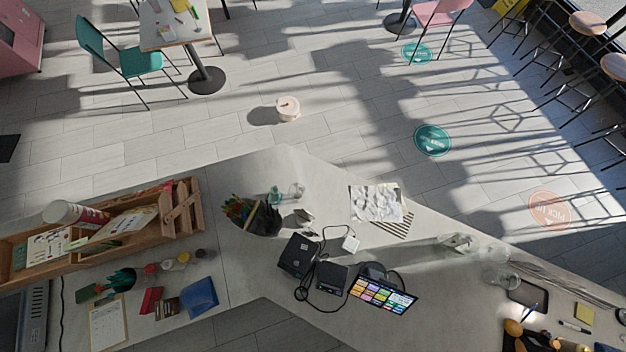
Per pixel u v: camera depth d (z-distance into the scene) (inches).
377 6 127.36
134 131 98.30
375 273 45.54
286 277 47.18
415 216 52.09
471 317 44.96
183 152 94.94
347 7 129.01
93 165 92.37
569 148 97.72
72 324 43.78
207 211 51.96
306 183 54.68
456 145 97.62
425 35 121.59
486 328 44.32
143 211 34.68
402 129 100.21
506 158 95.65
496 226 85.32
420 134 99.37
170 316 41.65
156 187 42.35
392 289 37.36
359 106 104.41
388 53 116.56
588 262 81.08
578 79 111.73
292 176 55.29
